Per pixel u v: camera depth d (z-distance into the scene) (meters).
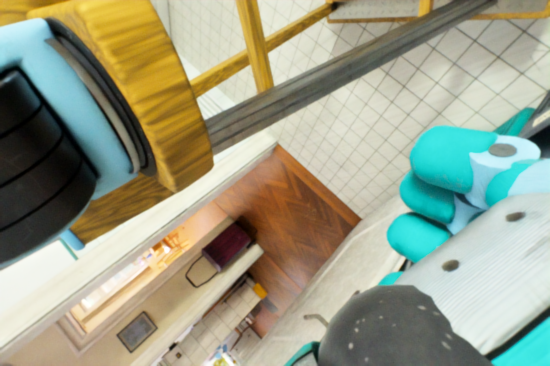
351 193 2.087
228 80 2.298
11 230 0.196
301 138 2.109
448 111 1.317
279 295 4.698
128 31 0.196
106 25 0.188
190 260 3.708
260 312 6.377
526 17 0.852
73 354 3.024
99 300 7.874
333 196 2.240
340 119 1.764
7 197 0.189
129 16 0.196
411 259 0.108
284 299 4.640
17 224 0.197
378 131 1.631
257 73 0.561
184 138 0.245
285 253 3.534
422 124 1.435
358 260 1.344
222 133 0.493
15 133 0.189
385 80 1.433
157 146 0.231
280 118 0.558
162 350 3.188
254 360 1.415
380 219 1.594
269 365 1.176
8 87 0.189
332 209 2.356
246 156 2.188
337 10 1.215
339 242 2.571
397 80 1.393
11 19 0.266
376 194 1.924
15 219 0.196
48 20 0.222
